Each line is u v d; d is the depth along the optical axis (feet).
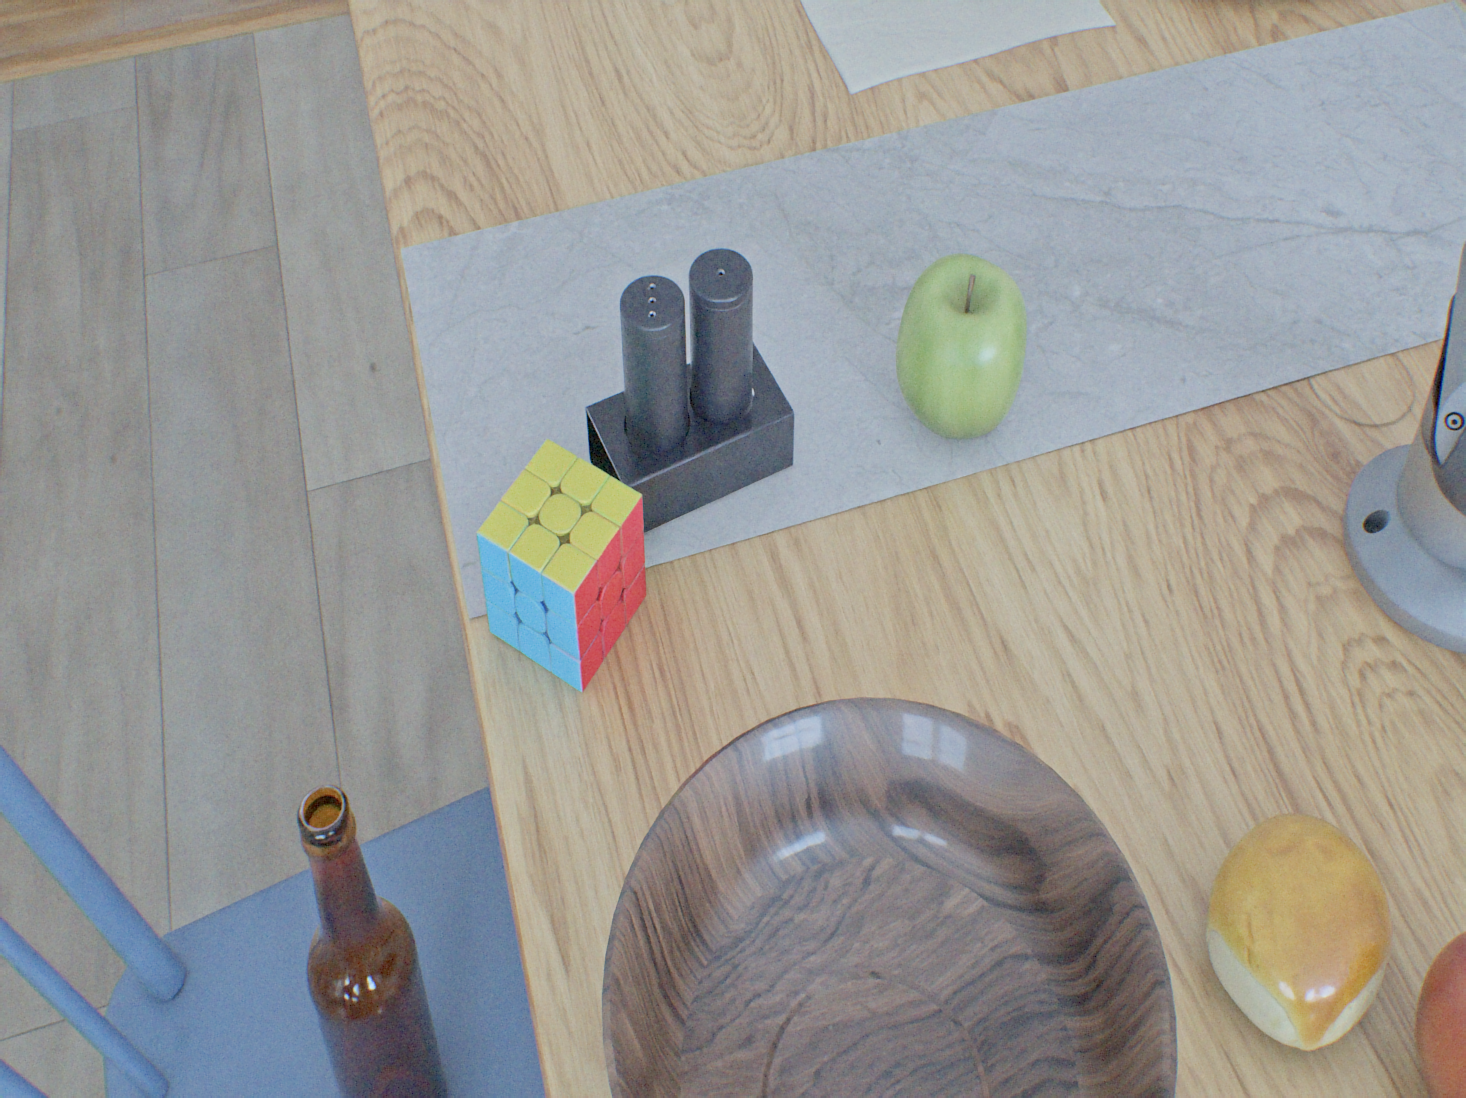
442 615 5.760
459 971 3.249
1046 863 2.024
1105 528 2.585
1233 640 2.453
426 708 5.520
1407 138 3.190
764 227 3.019
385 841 3.426
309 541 5.963
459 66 3.327
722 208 3.052
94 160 7.302
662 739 2.341
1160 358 2.814
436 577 5.864
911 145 3.170
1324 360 2.813
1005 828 2.057
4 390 6.425
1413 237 3.011
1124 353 2.821
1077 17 3.438
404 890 3.357
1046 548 2.560
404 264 2.952
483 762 5.391
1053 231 3.016
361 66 3.344
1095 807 2.276
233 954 3.269
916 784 2.094
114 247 6.945
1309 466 2.668
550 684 2.398
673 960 1.991
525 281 2.926
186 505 6.066
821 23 3.420
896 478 2.642
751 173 3.115
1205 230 3.020
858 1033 2.047
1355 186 3.100
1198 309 2.890
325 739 5.443
